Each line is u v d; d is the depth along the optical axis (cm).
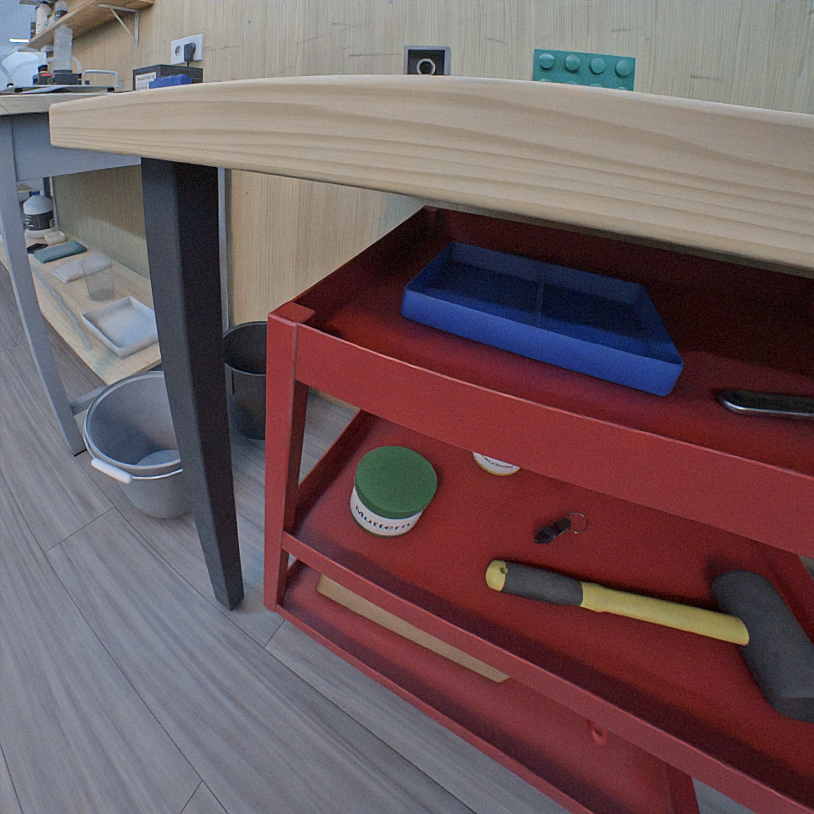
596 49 47.3
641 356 17.3
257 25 91.7
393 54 71.9
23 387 94.5
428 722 24.3
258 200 103.3
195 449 28.7
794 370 14.4
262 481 73.2
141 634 36.6
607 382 19.0
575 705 11.7
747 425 11.9
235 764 21.0
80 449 74.9
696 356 19.1
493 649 15.9
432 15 64.8
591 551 23.6
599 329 25.2
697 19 34.9
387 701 27.6
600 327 25.4
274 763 21.2
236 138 11.3
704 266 29.2
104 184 161.0
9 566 42.6
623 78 7.5
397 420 18.8
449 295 33.9
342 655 29.8
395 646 31.1
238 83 10.9
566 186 6.1
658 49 40.3
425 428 17.7
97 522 57.1
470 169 7.3
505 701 21.9
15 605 36.2
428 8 64.9
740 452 10.5
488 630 19.1
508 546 27.0
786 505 6.2
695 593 16.0
